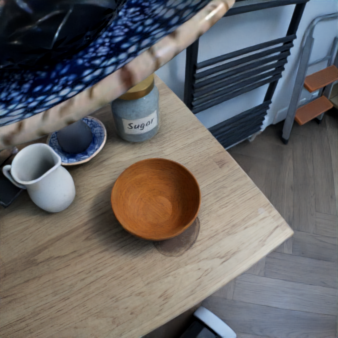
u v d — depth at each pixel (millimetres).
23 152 330
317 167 1502
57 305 312
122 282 331
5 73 62
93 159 435
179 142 452
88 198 397
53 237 363
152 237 309
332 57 1333
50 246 356
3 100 56
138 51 52
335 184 1436
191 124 474
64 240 361
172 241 360
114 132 466
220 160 432
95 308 312
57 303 314
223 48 905
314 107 1477
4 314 301
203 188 405
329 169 1494
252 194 398
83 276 334
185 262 345
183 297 320
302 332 1025
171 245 357
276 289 1140
